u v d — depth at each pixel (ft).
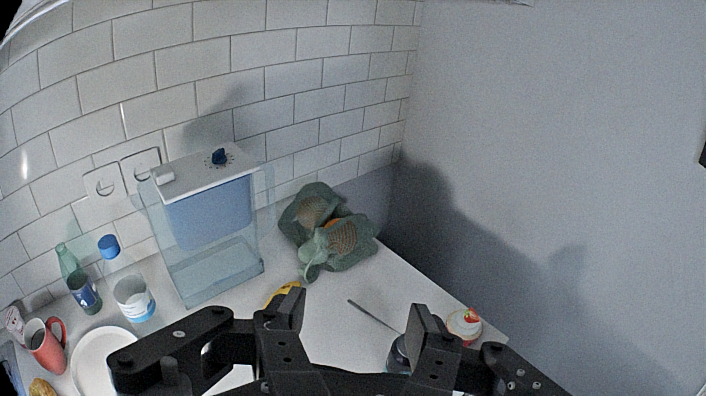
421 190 3.686
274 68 2.169
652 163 1.832
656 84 1.611
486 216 3.173
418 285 2.240
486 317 3.581
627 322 2.277
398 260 2.414
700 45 1.155
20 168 1.133
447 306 2.112
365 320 1.975
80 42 1.151
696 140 1.474
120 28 1.298
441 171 3.397
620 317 2.329
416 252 4.083
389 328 1.943
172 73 1.679
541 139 2.499
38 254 1.400
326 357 1.741
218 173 1.615
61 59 1.105
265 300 2.002
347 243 2.164
